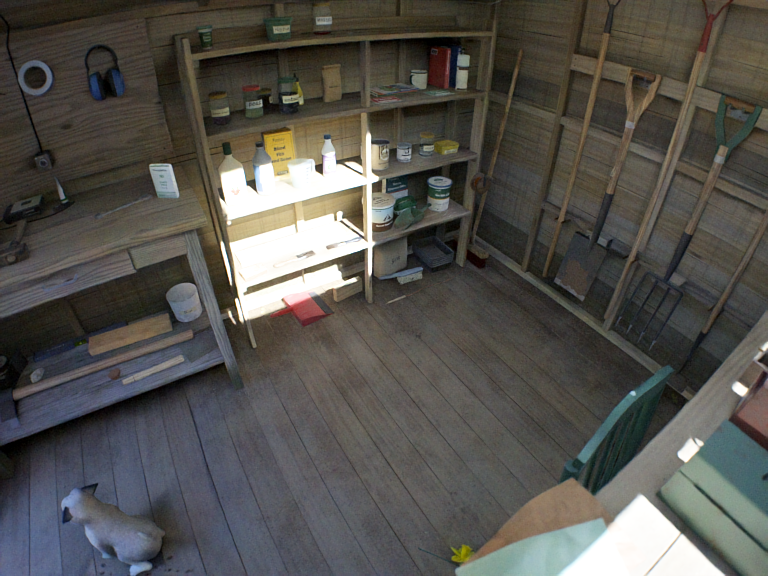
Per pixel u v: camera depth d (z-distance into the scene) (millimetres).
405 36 1557
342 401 1763
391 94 1822
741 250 1387
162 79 1456
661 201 1593
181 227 1256
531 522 573
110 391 1507
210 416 1680
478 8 2007
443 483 1466
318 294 2341
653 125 1546
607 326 2035
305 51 1695
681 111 1336
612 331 2049
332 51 1757
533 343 2040
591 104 1648
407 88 1877
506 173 2371
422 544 1287
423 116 2205
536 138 2102
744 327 1401
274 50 1625
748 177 1286
